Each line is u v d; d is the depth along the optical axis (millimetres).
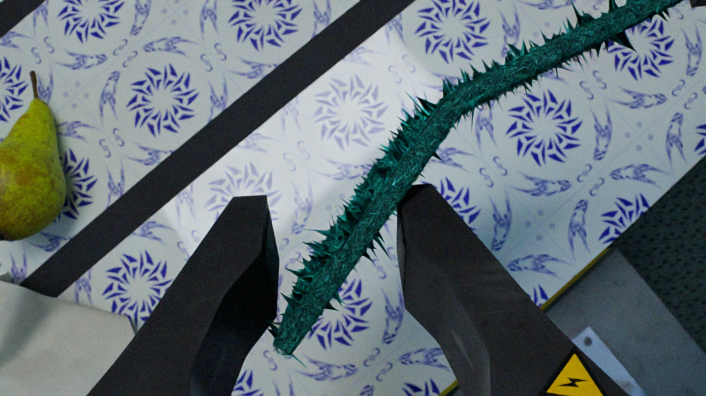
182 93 363
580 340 556
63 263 354
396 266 344
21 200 308
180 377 100
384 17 362
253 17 366
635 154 345
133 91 365
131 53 368
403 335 339
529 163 347
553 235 342
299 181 353
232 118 359
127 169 359
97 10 373
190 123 360
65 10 374
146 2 371
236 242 126
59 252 355
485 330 105
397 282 343
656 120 347
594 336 556
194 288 116
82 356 305
